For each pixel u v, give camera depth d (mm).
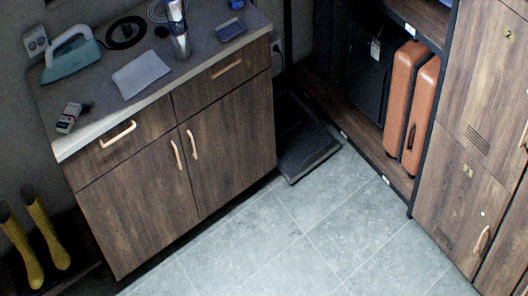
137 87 1746
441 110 1844
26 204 2118
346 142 2740
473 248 1985
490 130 1643
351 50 2472
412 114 2146
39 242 2313
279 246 2382
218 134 2109
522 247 1706
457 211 1994
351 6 2516
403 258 2291
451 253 2147
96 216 1889
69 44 1955
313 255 2340
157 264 2361
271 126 2320
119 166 1835
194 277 2309
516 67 1427
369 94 2511
